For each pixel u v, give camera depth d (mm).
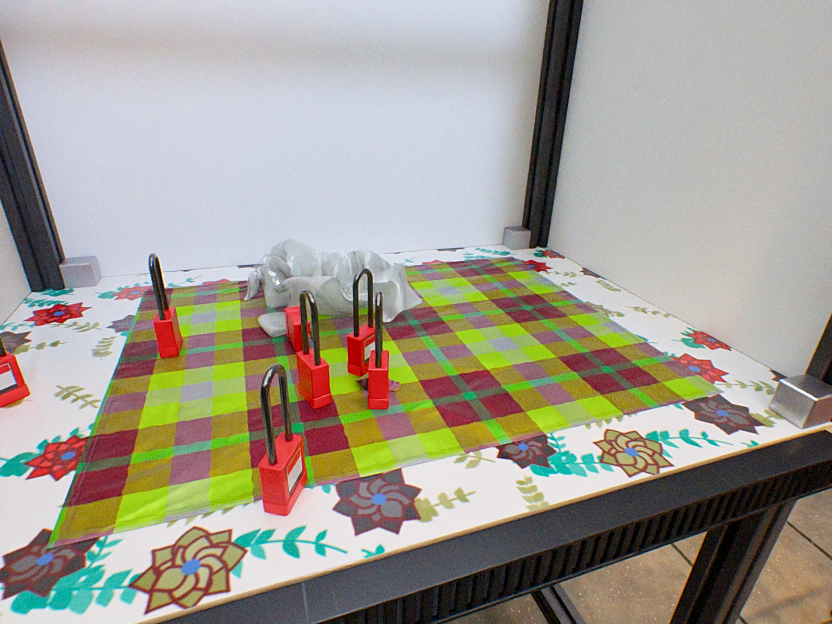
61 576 302
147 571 307
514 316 664
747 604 1245
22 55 606
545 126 849
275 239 809
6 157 618
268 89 713
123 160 689
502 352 574
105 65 637
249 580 304
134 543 325
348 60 734
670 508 372
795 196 515
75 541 324
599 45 757
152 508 351
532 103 863
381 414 460
